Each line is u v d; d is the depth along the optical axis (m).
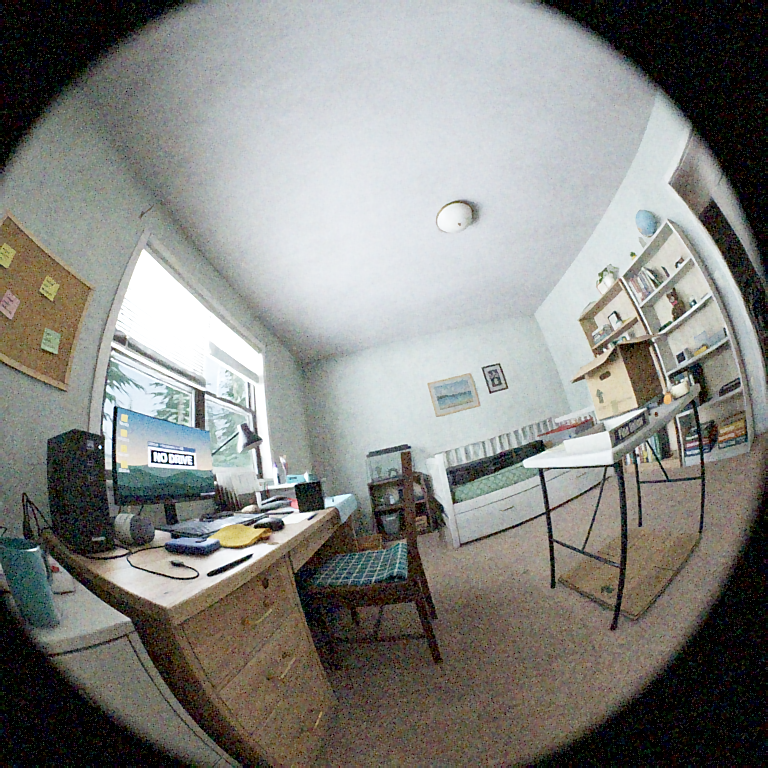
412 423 3.156
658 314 1.138
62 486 0.267
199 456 0.950
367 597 0.707
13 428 0.209
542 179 1.200
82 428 0.510
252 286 1.960
